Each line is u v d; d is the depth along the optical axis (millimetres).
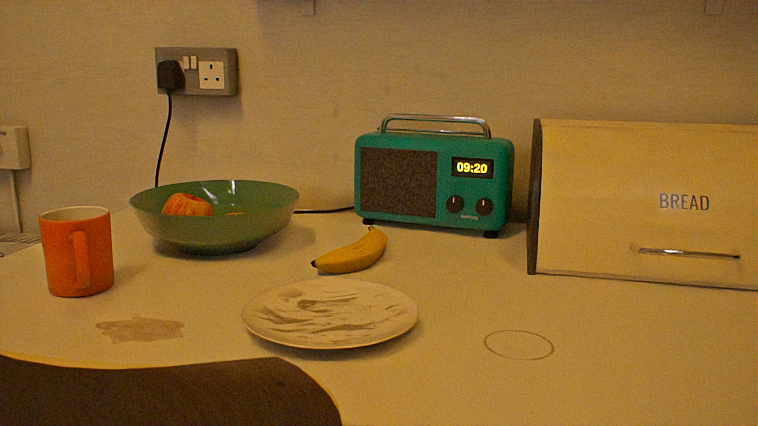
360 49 1151
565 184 877
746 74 1025
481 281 849
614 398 566
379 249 902
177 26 1217
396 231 1079
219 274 866
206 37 1209
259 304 727
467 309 757
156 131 1278
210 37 1207
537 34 1080
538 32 1079
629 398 566
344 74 1168
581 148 911
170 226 878
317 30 1160
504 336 686
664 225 836
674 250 797
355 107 1178
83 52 1273
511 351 652
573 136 939
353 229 1089
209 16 1198
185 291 805
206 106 1242
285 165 1234
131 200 950
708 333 698
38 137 1341
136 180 1314
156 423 460
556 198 871
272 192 1074
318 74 1178
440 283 840
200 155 1269
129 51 1250
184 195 967
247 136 1238
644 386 586
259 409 451
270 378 446
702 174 853
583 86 1083
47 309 746
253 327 664
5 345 655
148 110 1271
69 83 1295
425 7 1109
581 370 615
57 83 1301
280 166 1237
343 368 614
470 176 1018
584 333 695
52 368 454
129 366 449
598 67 1071
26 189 1378
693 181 848
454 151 1020
